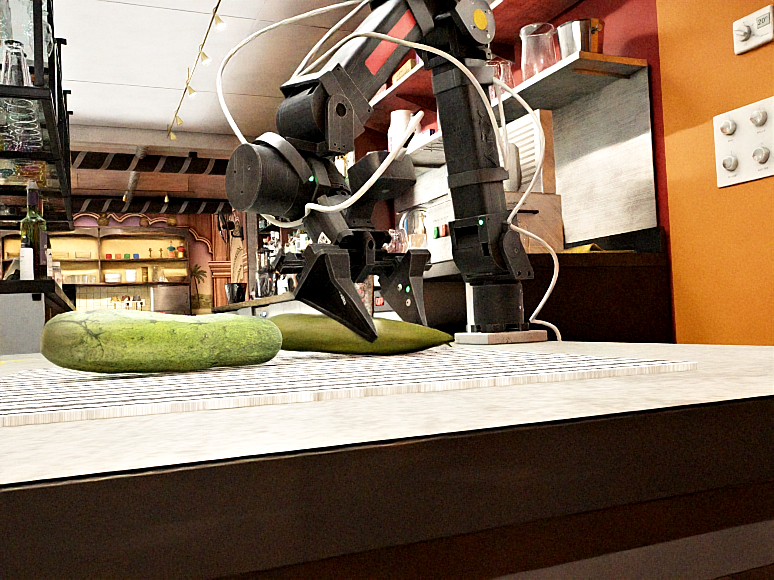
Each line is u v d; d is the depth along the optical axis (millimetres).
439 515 222
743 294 1901
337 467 210
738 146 1893
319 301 625
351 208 636
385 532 215
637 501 252
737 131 1895
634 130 2231
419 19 770
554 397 303
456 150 845
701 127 2017
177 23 3631
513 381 361
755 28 1824
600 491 246
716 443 268
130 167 6058
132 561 187
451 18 822
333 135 668
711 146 1986
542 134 816
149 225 8534
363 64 713
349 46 730
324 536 207
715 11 1962
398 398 324
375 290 2985
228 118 718
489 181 837
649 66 2197
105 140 5390
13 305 2070
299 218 681
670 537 270
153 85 4541
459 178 846
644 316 2080
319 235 649
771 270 1821
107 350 465
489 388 351
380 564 224
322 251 589
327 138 665
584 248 2086
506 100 2461
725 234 1950
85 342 460
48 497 180
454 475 225
